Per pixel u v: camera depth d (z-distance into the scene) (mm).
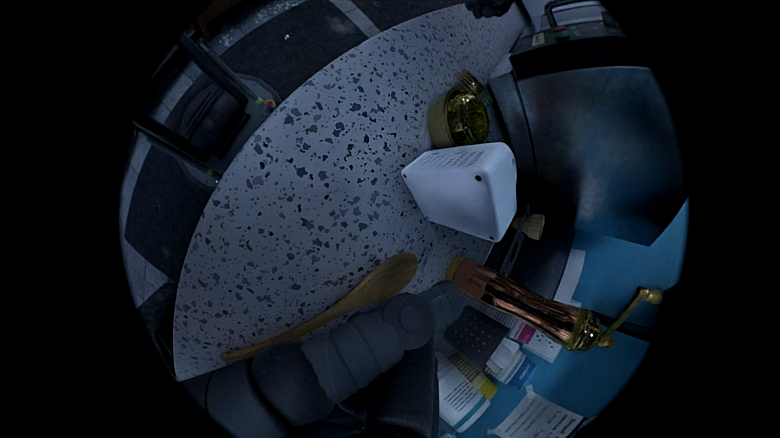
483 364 189
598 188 183
